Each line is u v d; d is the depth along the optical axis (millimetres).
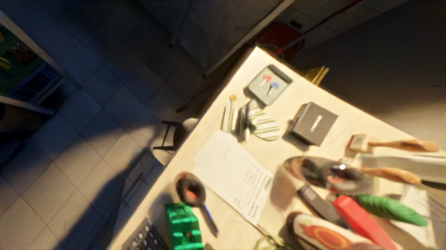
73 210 965
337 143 366
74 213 963
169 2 914
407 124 478
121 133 1075
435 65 547
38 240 930
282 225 326
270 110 374
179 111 1070
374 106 553
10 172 990
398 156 330
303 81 392
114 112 1102
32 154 1016
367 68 670
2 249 918
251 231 320
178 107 1138
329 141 366
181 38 1081
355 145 355
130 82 1155
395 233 338
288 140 361
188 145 346
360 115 380
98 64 1168
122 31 1236
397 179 300
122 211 482
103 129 1073
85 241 938
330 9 910
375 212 308
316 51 986
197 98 749
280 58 1053
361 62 708
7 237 928
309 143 351
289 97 382
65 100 1099
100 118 1088
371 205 309
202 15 843
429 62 562
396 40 686
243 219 323
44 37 1184
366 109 560
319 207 331
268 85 383
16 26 537
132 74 1169
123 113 1104
